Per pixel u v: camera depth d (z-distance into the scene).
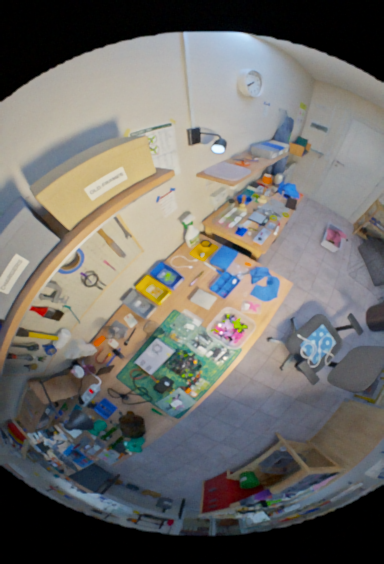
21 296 0.190
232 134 0.600
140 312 0.895
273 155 0.761
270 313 0.877
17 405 0.298
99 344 0.820
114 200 0.267
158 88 0.161
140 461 0.839
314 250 1.897
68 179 0.163
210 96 0.284
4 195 0.138
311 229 2.048
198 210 0.969
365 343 1.361
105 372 0.698
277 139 0.871
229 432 1.089
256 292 0.925
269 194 1.213
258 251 1.039
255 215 1.071
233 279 0.961
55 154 0.183
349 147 1.007
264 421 1.124
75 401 0.643
